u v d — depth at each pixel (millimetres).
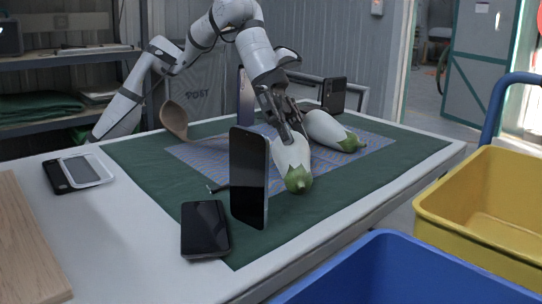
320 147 854
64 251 442
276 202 602
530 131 3202
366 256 348
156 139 856
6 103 1639
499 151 613
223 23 749
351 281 336
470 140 3184
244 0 754
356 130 989
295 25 2688
